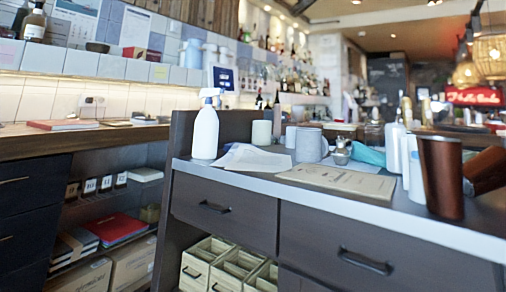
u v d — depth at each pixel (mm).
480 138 1992
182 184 893
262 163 906
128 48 1667
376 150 944
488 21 3698
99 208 1699
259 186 723
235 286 786
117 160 1813
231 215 767
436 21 3793
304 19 4337
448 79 7705
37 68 1160
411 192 622
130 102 1955
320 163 947
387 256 549
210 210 763
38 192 1129
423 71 8233
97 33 1658
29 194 1105
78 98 1671
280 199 714
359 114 4366
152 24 1997
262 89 2665
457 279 489
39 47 1171
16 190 1075
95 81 1763
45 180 1150
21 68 1116
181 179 900
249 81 2488
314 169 836
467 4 3459
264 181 718
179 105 2331
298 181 716
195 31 2362
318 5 3945
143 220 1686
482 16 3508
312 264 623
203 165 844
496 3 3302
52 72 1203
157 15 2040
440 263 504
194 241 977
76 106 1659
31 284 1101
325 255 612
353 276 574
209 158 927
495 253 461
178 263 913
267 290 789
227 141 1173
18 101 1436
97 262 1424
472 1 3437
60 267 1386
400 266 535
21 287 1078
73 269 1371
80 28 1578
